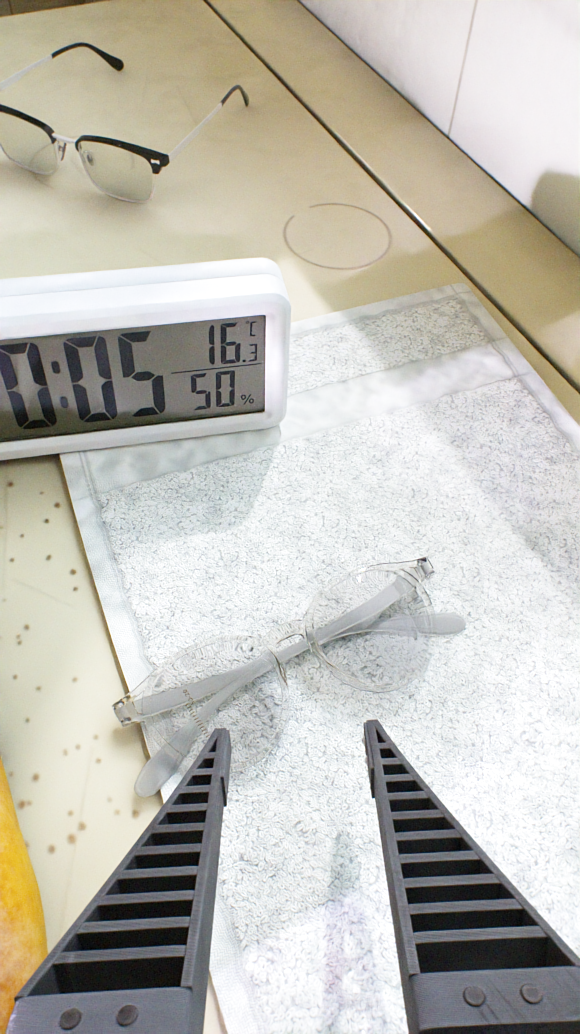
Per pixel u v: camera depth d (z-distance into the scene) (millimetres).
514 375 427
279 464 383
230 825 284
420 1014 166
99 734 305
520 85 496
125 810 289
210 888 209
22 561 349
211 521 361
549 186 504
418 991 170
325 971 259
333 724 307
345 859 279
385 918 269
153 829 222
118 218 500
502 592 346
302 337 437
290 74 618
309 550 354
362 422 401
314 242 495
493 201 530
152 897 199
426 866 206
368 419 403
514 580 350
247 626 331
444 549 358
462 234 506
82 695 314
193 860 214
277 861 278
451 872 207
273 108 587
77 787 293
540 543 362
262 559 350
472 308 458
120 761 300
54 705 311
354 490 376
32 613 335
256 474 379
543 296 474
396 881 199
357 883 275
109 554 348
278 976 257
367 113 589
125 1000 172
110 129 560
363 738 265
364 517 366
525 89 493
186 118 573
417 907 191
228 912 267
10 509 365
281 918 267
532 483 383
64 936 189
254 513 365
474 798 293
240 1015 251
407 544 359
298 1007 253
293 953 261
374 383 418
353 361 427
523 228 513
